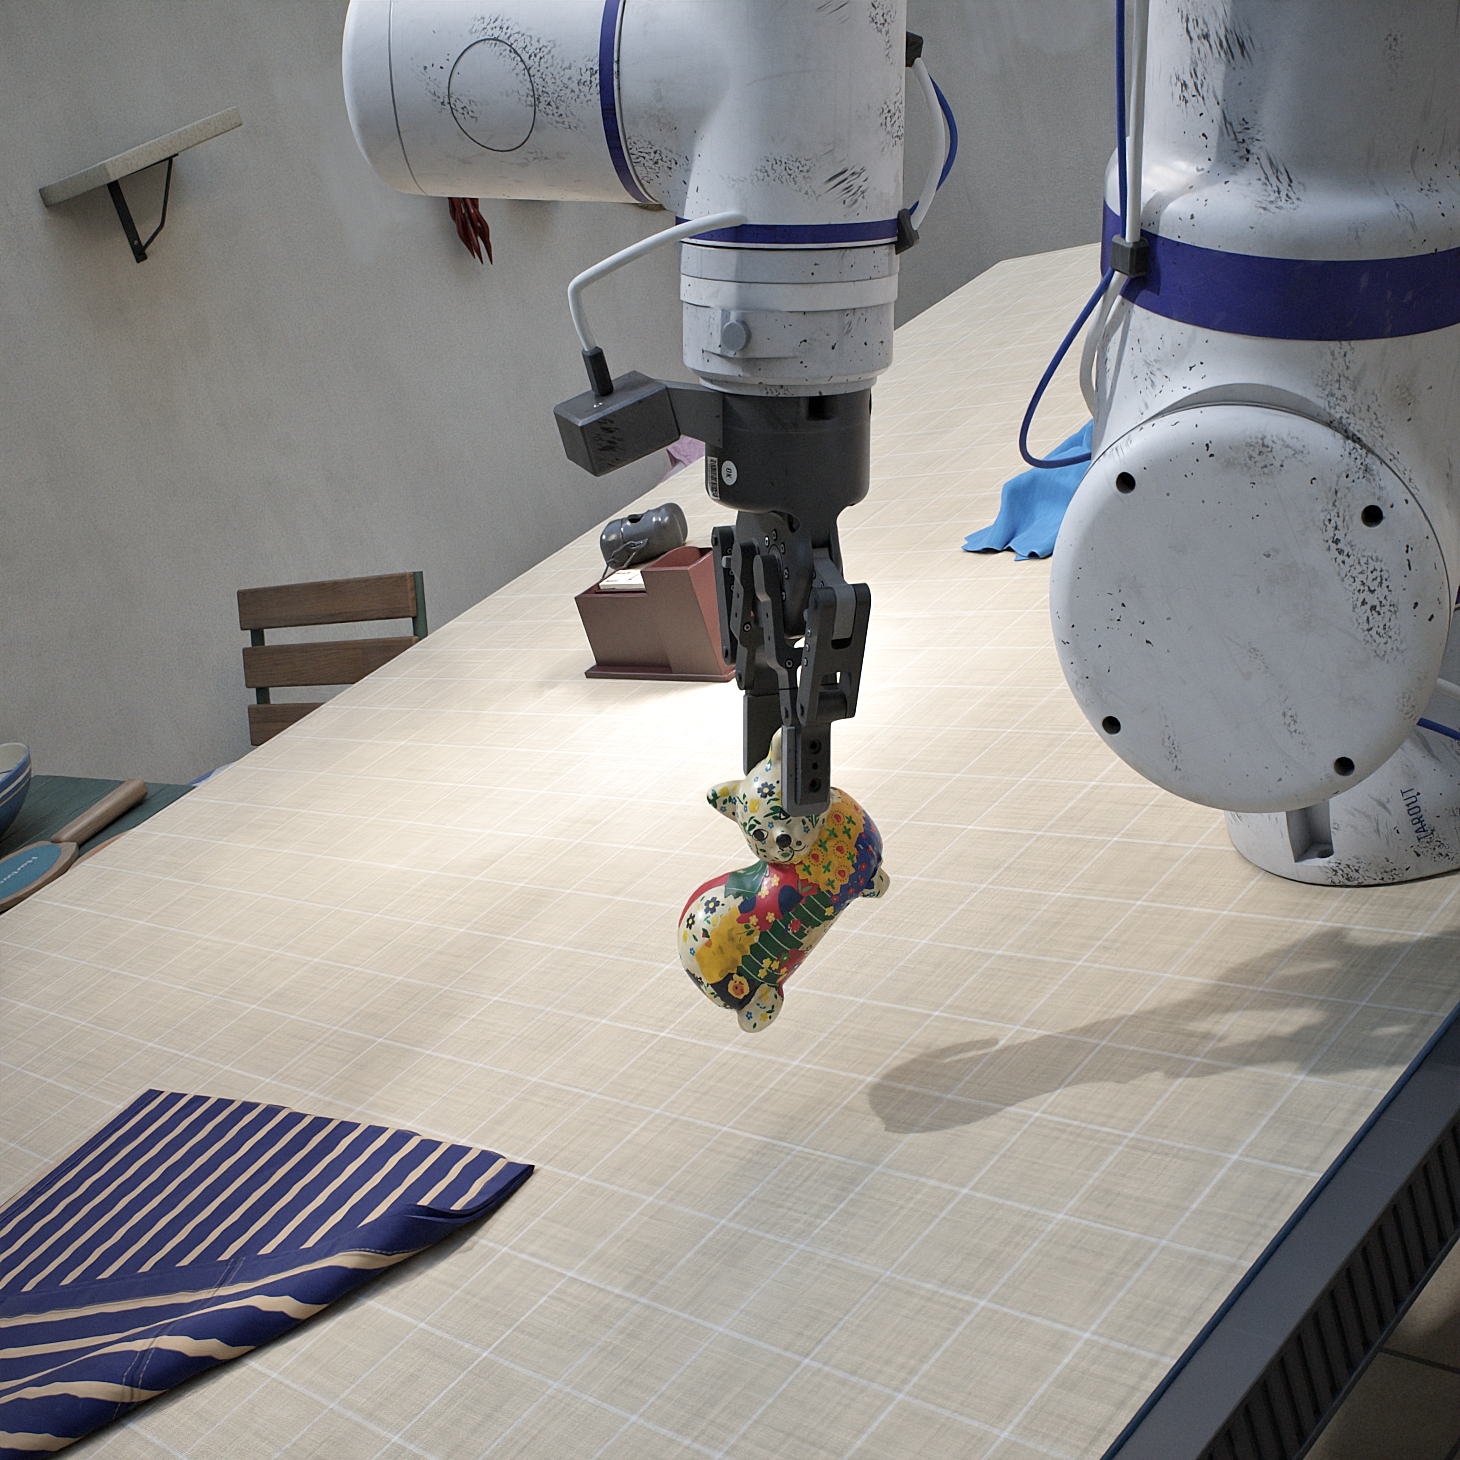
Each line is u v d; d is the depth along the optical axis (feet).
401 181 3.138
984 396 6.911
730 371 2.929
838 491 3.001
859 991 3.689
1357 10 2.445
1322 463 2.576
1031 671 4.685
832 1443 2.676
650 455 12.179
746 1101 3.502
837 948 3.863
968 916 3.783
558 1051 3.916
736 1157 3.360
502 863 4.854
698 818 4.654
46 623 9.792
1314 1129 2.873
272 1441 3.144
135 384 10.061
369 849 5.273
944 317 8.173
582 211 11.816
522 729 5.657
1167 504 2.672
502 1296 3.258
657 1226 3.269
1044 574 5.206
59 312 9.803
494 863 4.872
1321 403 2.579
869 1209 3.097
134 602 10.080
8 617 9.671
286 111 10.568
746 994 3.234
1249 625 2.693
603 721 5.468
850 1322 2.879
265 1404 3.239
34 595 9.751
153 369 10.120
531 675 6.058
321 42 10.692
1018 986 3.502
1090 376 2.901
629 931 4.266
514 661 6.245
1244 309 2.573
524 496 11.590
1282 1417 2.556
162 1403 3.352
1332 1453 6.579
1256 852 3.524
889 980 3.684
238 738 10.461
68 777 9.304
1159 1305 2.675
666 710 5.361
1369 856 3.341
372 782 5.736
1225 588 2.686
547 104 2.933
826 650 2.960
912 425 6.927
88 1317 3.626
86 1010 5.018
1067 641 2.803
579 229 11.805
